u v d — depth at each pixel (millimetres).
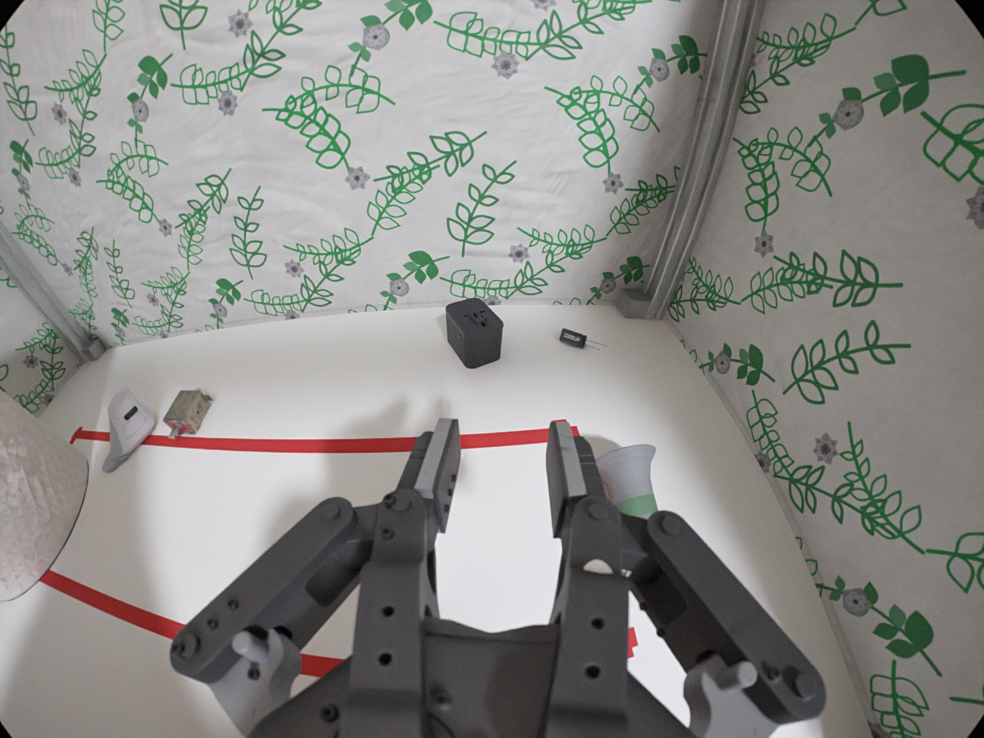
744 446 294
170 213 253
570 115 269
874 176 105
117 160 172
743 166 243
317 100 221
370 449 282
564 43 205
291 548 57
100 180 176
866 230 126
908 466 103
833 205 151
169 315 363
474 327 336
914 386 103
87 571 124
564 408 329
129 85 122
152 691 86
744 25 142
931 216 72
